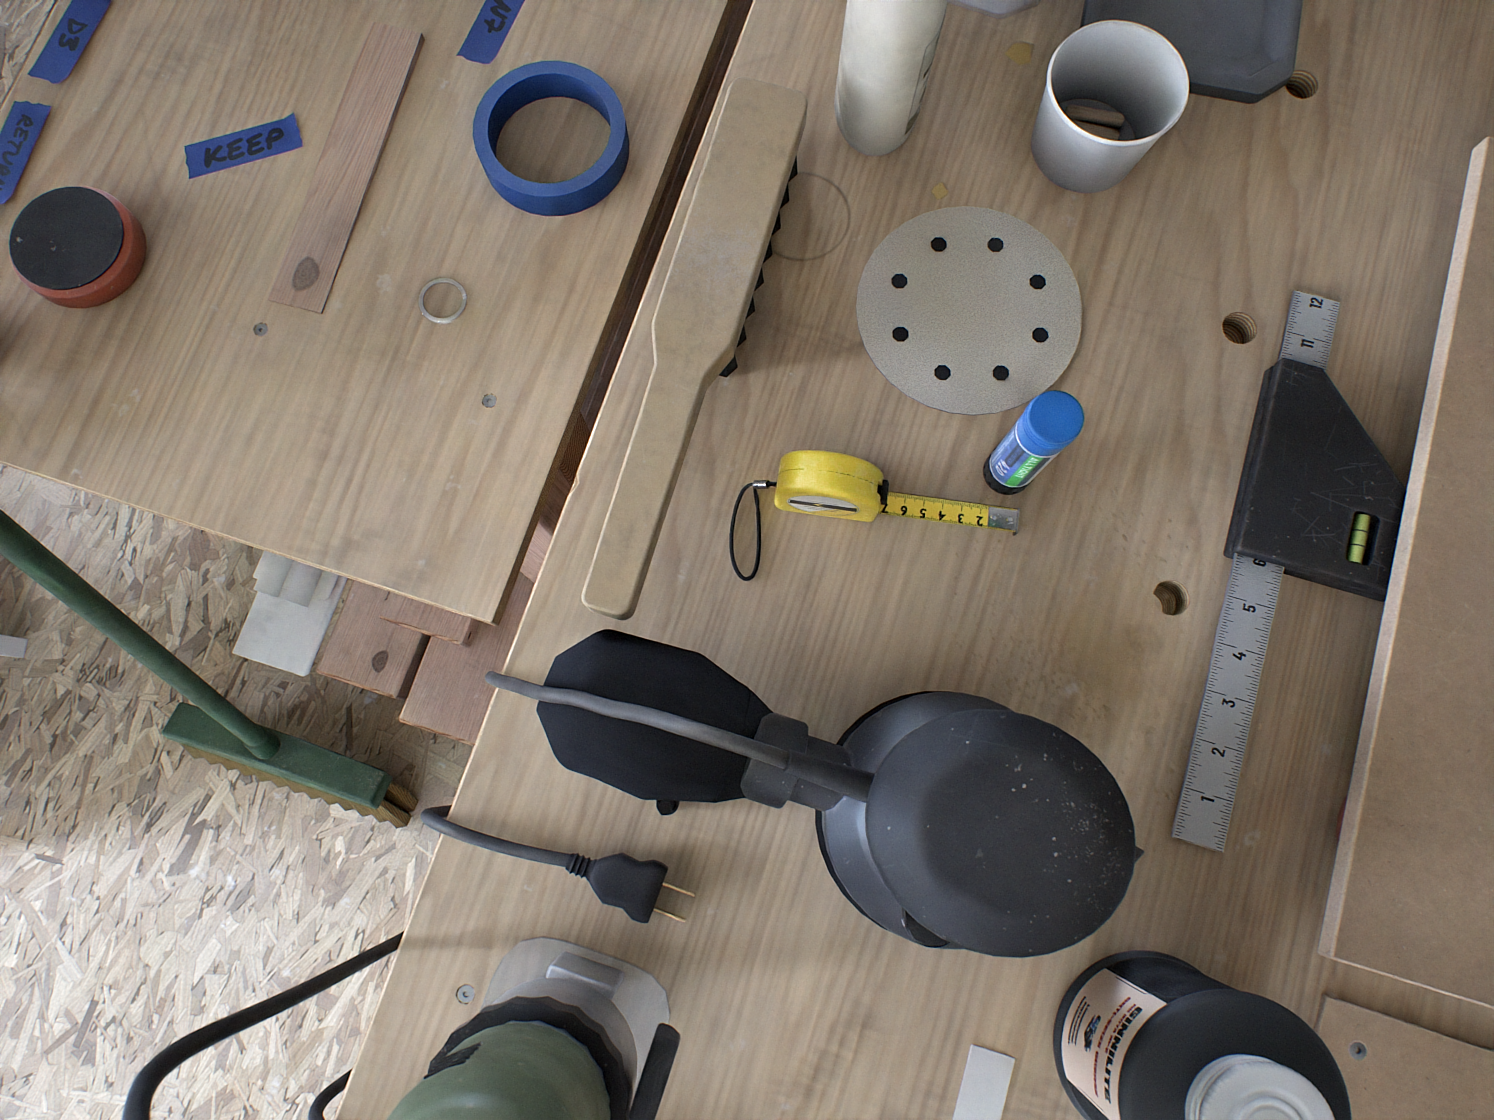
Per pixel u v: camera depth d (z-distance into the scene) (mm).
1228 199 601
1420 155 606
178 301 658
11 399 645
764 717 495
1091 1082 457
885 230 599
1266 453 550
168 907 1350
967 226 598
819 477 517
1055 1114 505
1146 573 558
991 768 391
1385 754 501
